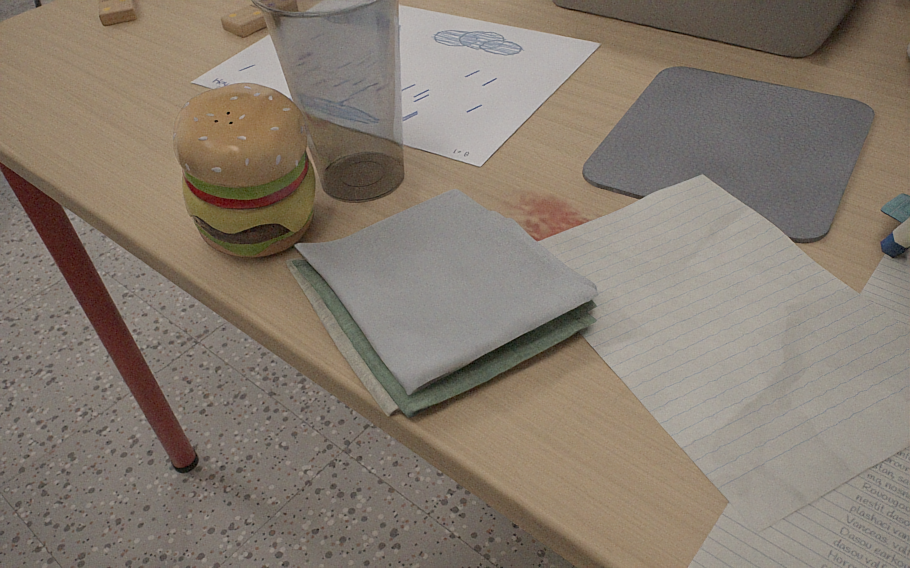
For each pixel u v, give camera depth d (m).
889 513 0.314
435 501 1.127
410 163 0.534
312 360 0.404
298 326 0.423
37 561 1.107
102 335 0.977
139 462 1.222
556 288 0.405
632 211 0.473
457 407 0.372
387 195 0.508
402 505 1.127
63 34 0.754
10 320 1.500
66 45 0.734
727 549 0.308
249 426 1.258
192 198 0.439
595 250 0.448
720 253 0.438
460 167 0.526
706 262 0.433
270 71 0.656
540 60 0.632
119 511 1.158
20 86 0.675
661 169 0.499
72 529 1.142
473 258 0.434
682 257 0.438
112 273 1.583
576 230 0.464
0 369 1.402
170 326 1.451
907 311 0.395
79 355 1.413
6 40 0.755
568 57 0.632
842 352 0.377
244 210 0.434
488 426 0.362
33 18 0.792
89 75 0.681
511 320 0.385
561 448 0.350
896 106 0.540
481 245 0.442
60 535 1.136
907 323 0.389
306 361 0.407
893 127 0.521
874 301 0.402
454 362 0.367
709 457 0.340
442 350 0.374
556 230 0.467
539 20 0.691
